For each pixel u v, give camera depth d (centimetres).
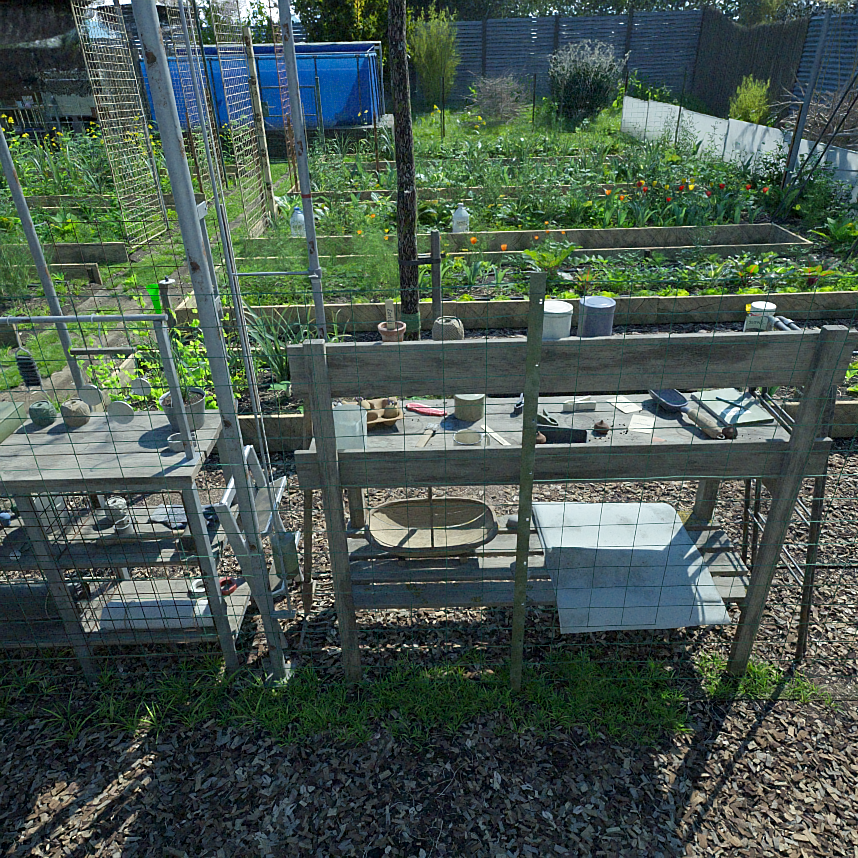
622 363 160.9
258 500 220.7
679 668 203.9
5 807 180.5
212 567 192.3
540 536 225.7
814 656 201.7
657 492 297.2
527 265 577.2
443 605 200.7
